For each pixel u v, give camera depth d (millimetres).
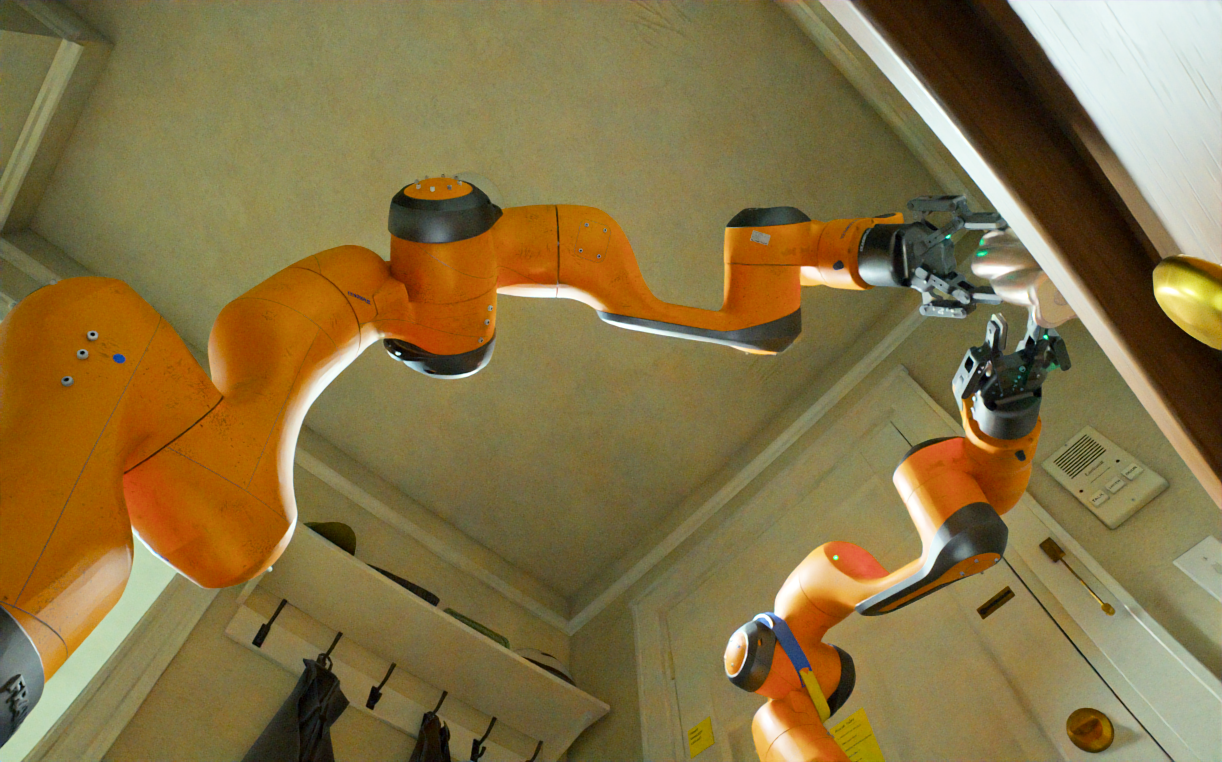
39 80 1444
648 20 1623
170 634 1267
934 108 186
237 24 1584
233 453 439
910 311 1874
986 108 181
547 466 2178
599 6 1606
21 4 1389
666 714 1594
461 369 698
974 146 187
